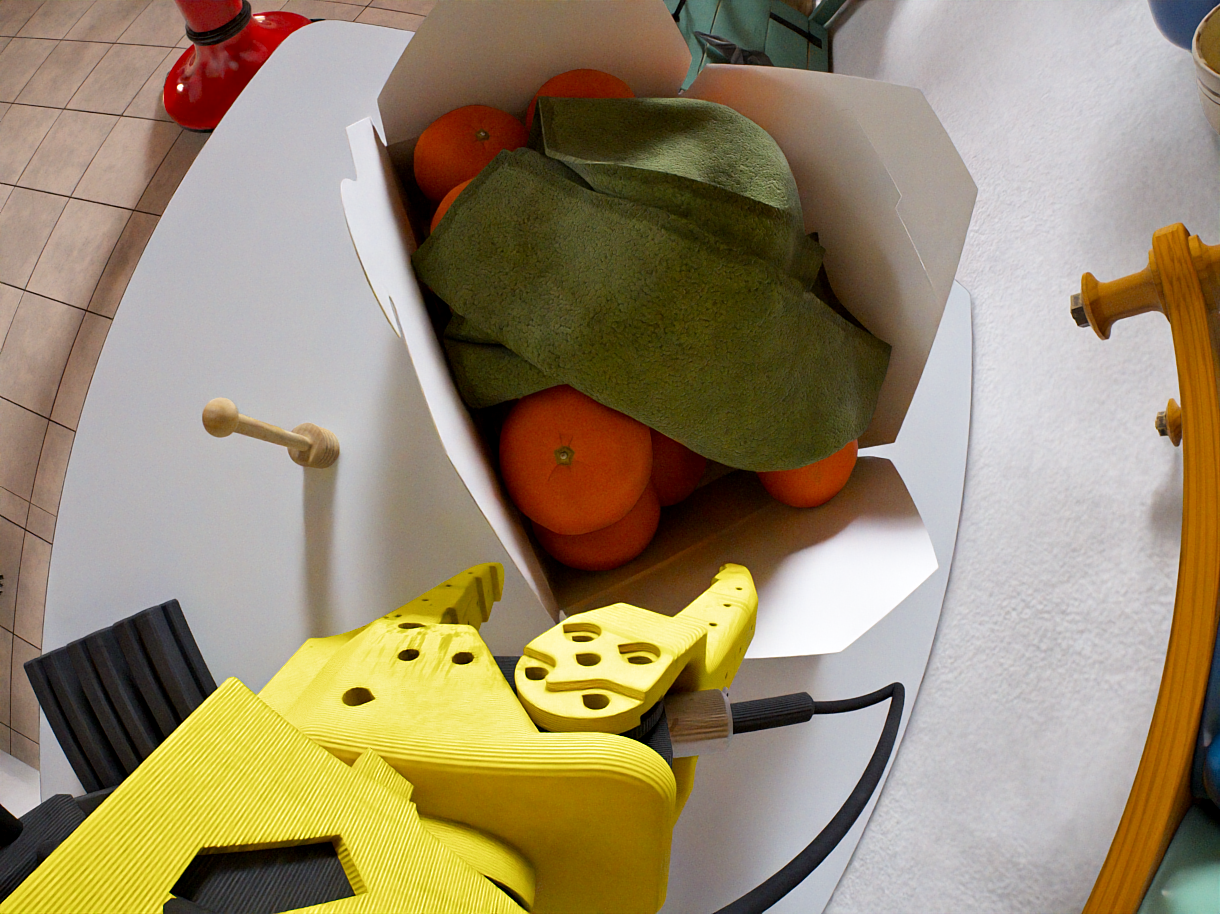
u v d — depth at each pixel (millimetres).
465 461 110
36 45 635
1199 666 61
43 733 143
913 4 467
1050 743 188
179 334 194
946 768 253
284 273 213
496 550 234
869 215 158
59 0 648
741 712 66
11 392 655
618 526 179
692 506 237
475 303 135
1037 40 265
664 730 56
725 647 85
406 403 228
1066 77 240
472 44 143
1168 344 173
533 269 136
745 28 653
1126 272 204
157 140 795
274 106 213
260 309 209
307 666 65
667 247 115
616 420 146
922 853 232
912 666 302
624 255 122
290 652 201
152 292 189
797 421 151
